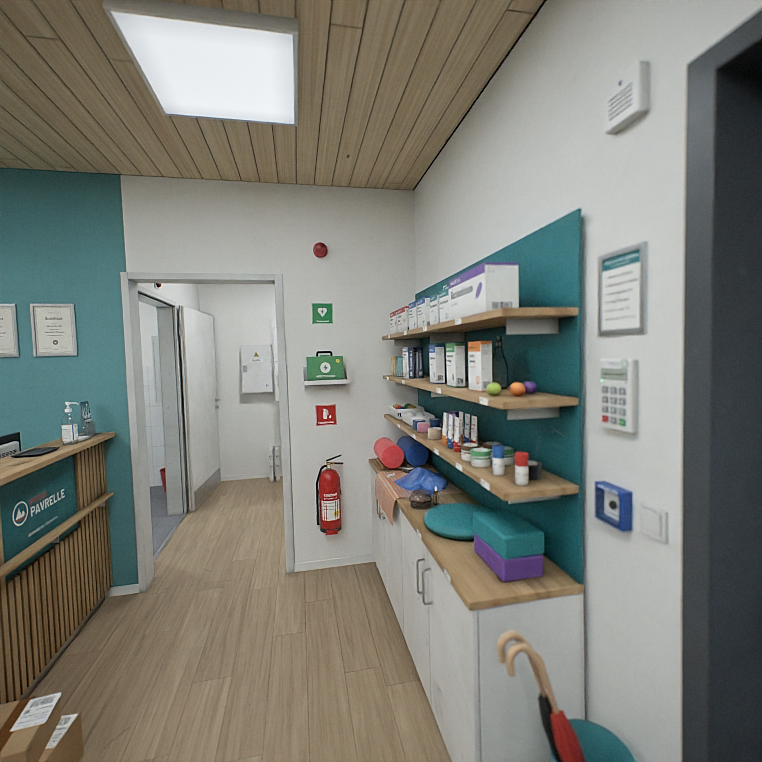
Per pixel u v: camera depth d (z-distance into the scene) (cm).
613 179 118.0
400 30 155.6
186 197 278.0
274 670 208.8
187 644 229.9
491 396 140.8
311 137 229.2
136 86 183.2
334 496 290.8
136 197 272.1
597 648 132.2
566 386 136.9
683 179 97.2
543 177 150.4
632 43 110.1
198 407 451.8
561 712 108.1
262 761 162.4
